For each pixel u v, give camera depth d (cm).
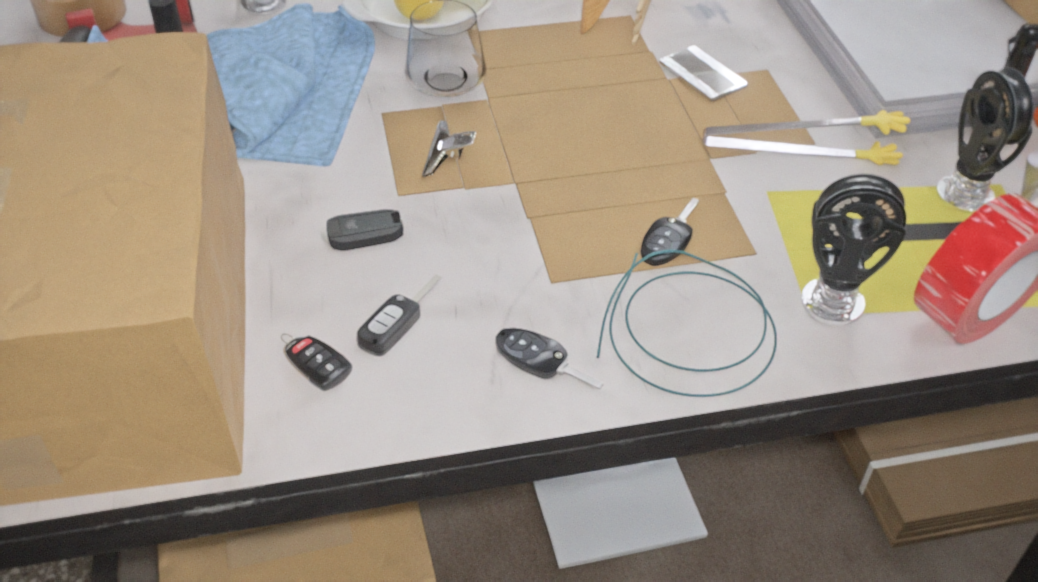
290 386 94.5
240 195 107.8
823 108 124.2
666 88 126.2
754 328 99.9
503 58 130.2
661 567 158.8
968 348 98.5
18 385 76.6
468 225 109.4
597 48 132.0
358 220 107.4
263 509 89.8
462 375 95.6
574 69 128.8
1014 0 129.5
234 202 103.2
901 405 98.6
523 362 95.3
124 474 85.2
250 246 106.9
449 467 91.0
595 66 129.3
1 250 78.9
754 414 94.7
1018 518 163.5
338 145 117.8
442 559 159.3
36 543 86.8
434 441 90.5
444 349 97.7
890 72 120.6
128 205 83.0
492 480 93.6
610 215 110.4
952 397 99.4
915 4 130.9
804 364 96.9
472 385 94.8
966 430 168.4
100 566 159.9
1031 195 108.3
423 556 132.6
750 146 118.6
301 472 88.1
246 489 87.4
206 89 94.8
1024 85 102.6
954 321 93.3
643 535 161.2
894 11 129.7
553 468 94.2
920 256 106.9
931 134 121.0
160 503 86.4
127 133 89.2
